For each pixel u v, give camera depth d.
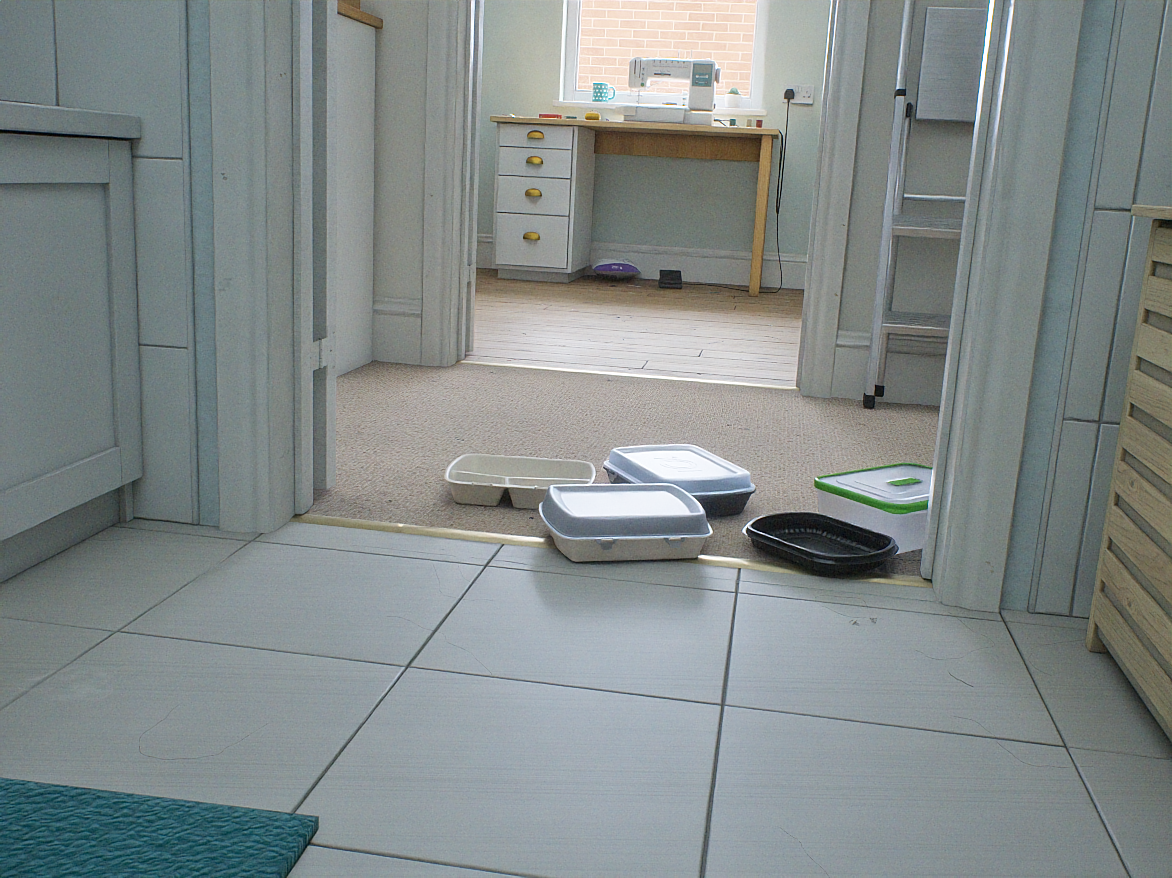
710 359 3.396
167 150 1.536
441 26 2.847
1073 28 1.315
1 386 1.333
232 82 1.491
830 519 1.730
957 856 0.930
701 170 5.751
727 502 1.806
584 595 1.457
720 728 1.131
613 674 1.233
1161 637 1.126
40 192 1.372
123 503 1.639
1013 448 1.426
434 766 1.025
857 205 2.791
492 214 5.972
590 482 1.829
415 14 2.869
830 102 2.744
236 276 1.547
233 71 1.488
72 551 1.518
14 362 1.352
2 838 0.866
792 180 5.689
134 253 1.569
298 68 1.562
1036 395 1.426
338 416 2.389
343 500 1.806
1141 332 1.270
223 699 1.130
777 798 1.003
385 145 2.951
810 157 5.652
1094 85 1.341
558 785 1.005
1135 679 1.207
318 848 0.895
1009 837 0.962
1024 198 1.364
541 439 2.282
